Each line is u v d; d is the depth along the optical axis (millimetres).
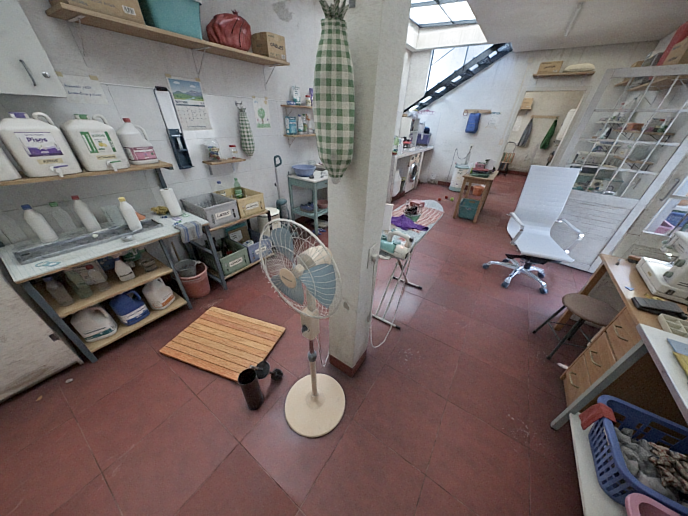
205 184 2424
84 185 1737
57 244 1544
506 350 1872
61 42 1475
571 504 1136
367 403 1484
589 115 2419
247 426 1352
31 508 1061
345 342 1474
